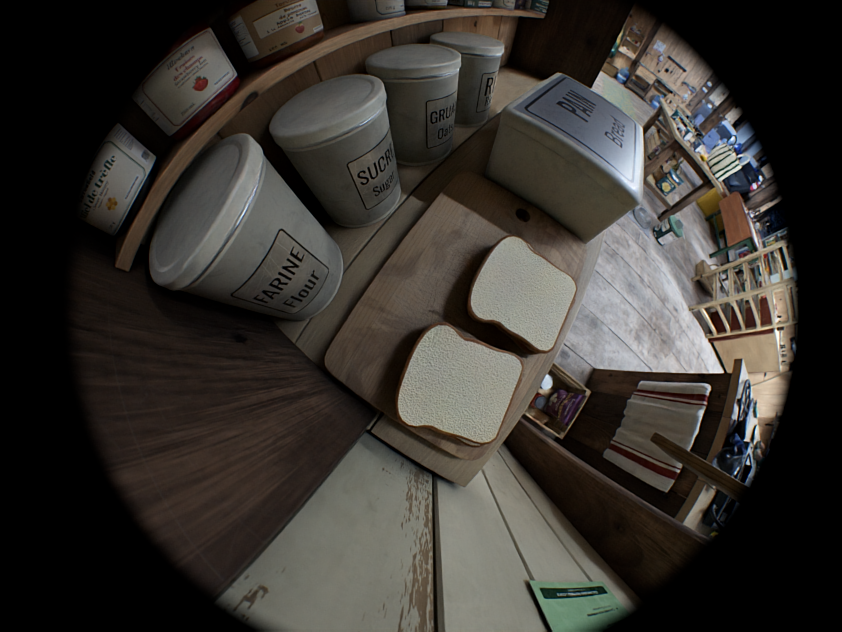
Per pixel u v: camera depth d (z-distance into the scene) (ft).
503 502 0.787
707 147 4.633
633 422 1.817
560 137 0.547
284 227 0.469
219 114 0.235
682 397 1.309
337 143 0.480
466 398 0.660
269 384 0.465
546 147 0.613
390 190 0.826
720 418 0.729
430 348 0.691
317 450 0.381
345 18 0.326
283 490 0.225
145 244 0.308
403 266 0.832
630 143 0.574
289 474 0.266
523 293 0.724
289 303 0.645
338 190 0.669
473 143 1.047
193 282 0.298
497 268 0.740
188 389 0.226
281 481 0.239
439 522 0.482
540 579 0.284
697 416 0.961
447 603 0.181
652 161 3.185
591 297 3.829
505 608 0.172
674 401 1.375
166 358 0.218
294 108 0.444
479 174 0.997
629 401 2.019
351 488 0.454
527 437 1.858
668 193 3.476
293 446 0.340
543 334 0.696
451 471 0.741
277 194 0.420
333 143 0.474
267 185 0.375
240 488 0.169
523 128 0.599
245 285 0.433
